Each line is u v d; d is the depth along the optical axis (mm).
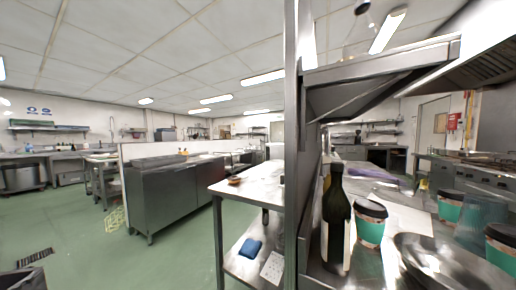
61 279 1069
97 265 1183
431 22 1371
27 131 3094
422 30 1478
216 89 3179
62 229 1669
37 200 2490
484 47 1024
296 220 321
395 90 333
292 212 313
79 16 1247
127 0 1110
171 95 3569
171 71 2294
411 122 3469
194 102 4303
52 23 1317
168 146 1898
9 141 2920
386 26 1327
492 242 288
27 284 832
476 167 1300
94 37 1505
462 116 2186
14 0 1093
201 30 1431
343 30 1461
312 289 306
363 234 391
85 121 3840
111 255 1283
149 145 1692
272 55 1889
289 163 306
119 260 1229
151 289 988
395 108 4079
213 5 1163
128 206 1511
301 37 333
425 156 1977
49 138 3343
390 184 818
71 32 1431
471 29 1120
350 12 1249
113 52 1770
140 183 1303
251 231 1199
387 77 260
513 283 242
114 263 1200
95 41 1567
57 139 3444
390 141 4199
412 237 358
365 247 388
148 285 1015
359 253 368
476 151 1888
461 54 1198
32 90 3051
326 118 961
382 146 3810
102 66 2104
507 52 1389
